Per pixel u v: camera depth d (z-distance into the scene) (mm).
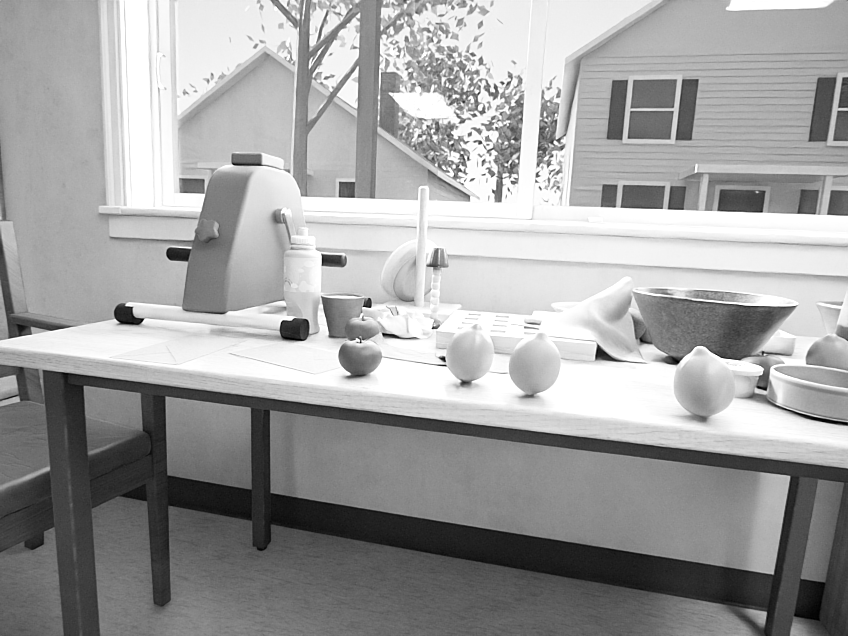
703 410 561
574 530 1429
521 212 1439
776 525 1311
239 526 1610
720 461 613
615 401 631
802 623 1299
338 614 1259
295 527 1615
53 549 1448
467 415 606
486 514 1478
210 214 944
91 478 1044
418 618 1259
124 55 1519
